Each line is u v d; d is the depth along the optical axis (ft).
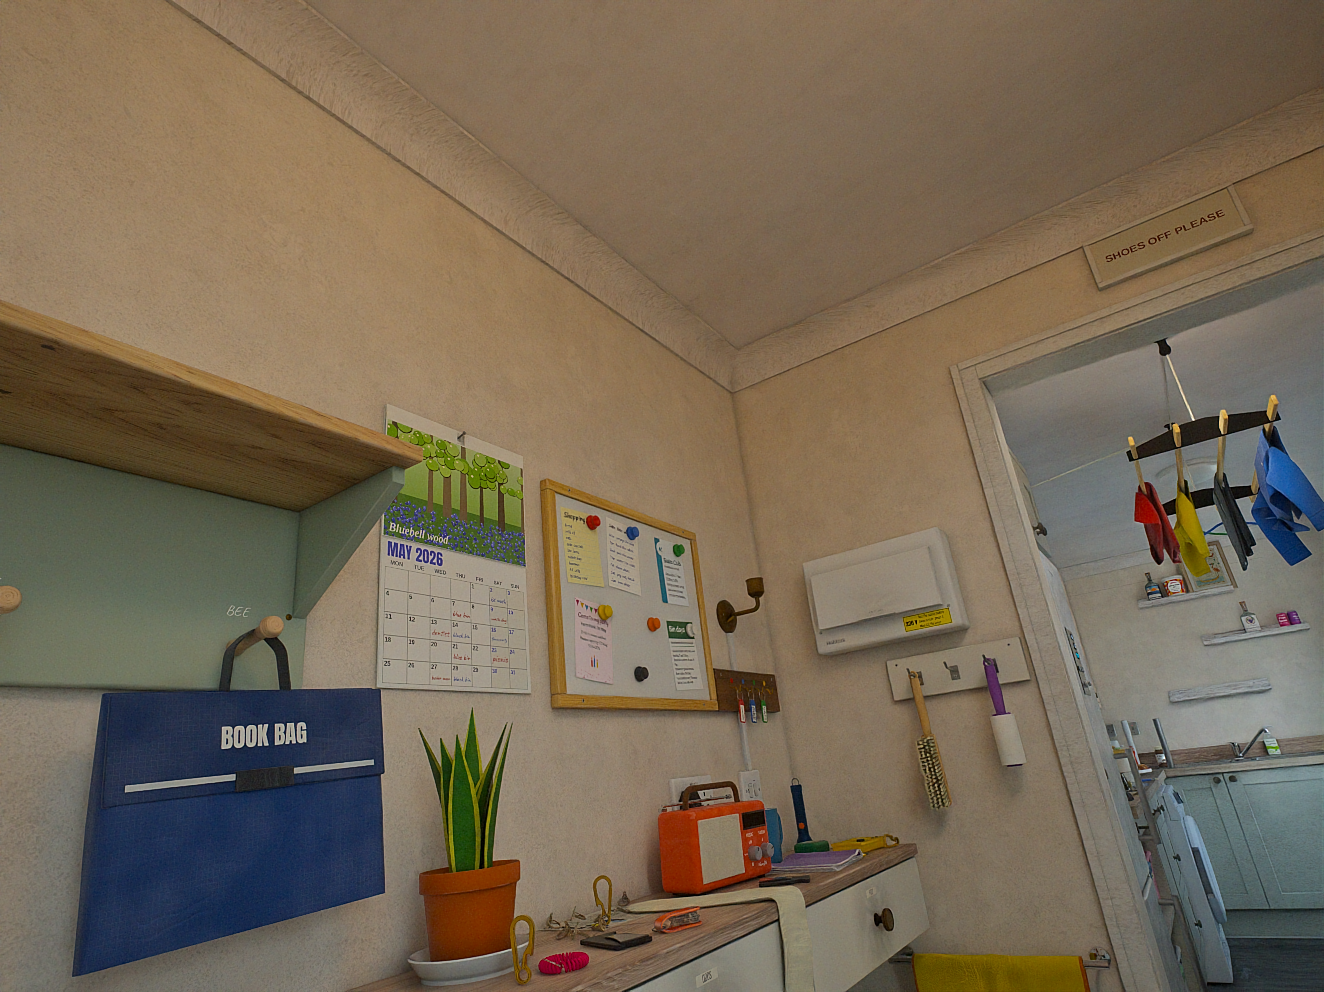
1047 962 4.758
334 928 2.838
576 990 2.440
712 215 5.499
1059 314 5.879
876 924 4.436
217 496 2.890
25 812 2.209
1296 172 5.193
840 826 5.904
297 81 3.894
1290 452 12.007
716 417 7.053
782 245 5.900
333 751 2.727
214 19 3.570
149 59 3.260
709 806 4.473
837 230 5.806
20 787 2.216
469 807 2.955
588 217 5.378
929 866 5.473
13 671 2.234
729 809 4.403
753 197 5.374
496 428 4.432
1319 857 13.291
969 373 6.141
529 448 4.632
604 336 5.780
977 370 6.109
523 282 5.097
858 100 4.686
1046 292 5.977
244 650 2.805
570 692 4.228
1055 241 5.979
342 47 3.964
